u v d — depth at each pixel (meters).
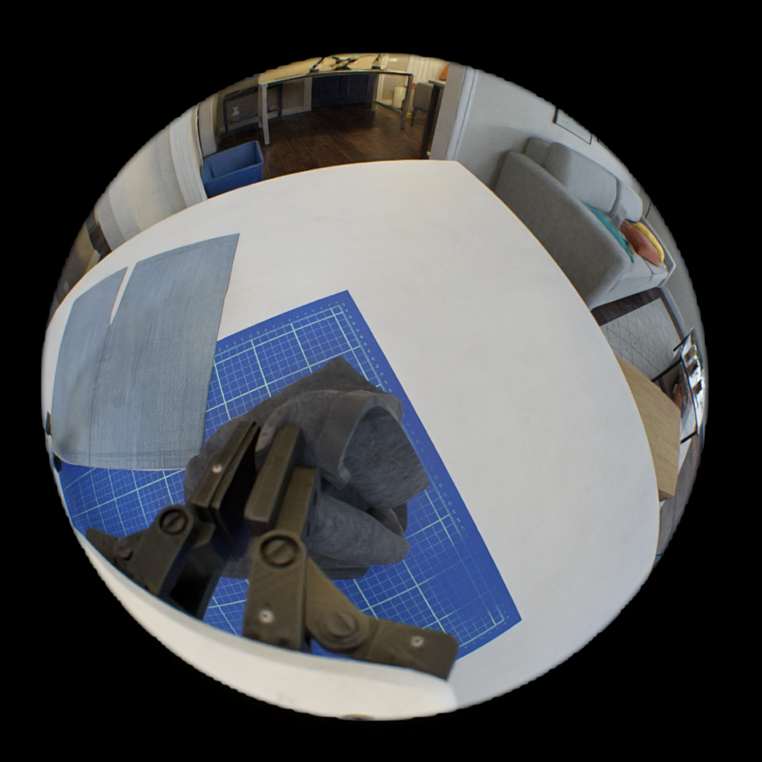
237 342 0.321
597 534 0.264
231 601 0.216
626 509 0.276
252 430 0.092
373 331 0.341
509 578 0.247
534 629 0.217
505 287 0.388
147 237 0.397
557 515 0.275
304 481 0.085
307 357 0.321
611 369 0.356
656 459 0.576
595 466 0.298
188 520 0.061
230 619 0.207
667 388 1.135
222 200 0.434
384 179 0.475
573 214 0.925
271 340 0.325
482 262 0.403
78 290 0.349
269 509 0.065
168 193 0.742
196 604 0.054
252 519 0.062
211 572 0.065
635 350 1.386
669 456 0.582
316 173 0.474
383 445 0.142
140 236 0.400
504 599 0.235
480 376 0.331
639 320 1.509
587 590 0.233
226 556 0.070
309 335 0.331
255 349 0.320
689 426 1.234
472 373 0.331
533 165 1.000
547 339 0.361
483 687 0.176
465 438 0.303
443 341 0.344
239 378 0.306
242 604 0.217
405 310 0.356
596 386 0.342
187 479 0.247
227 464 0.075
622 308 1.523
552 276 0.413
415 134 2.218
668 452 0.587
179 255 0.372
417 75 2.175
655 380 1.203
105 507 0.226
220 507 0.066
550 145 0.897
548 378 0.338
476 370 0.333
